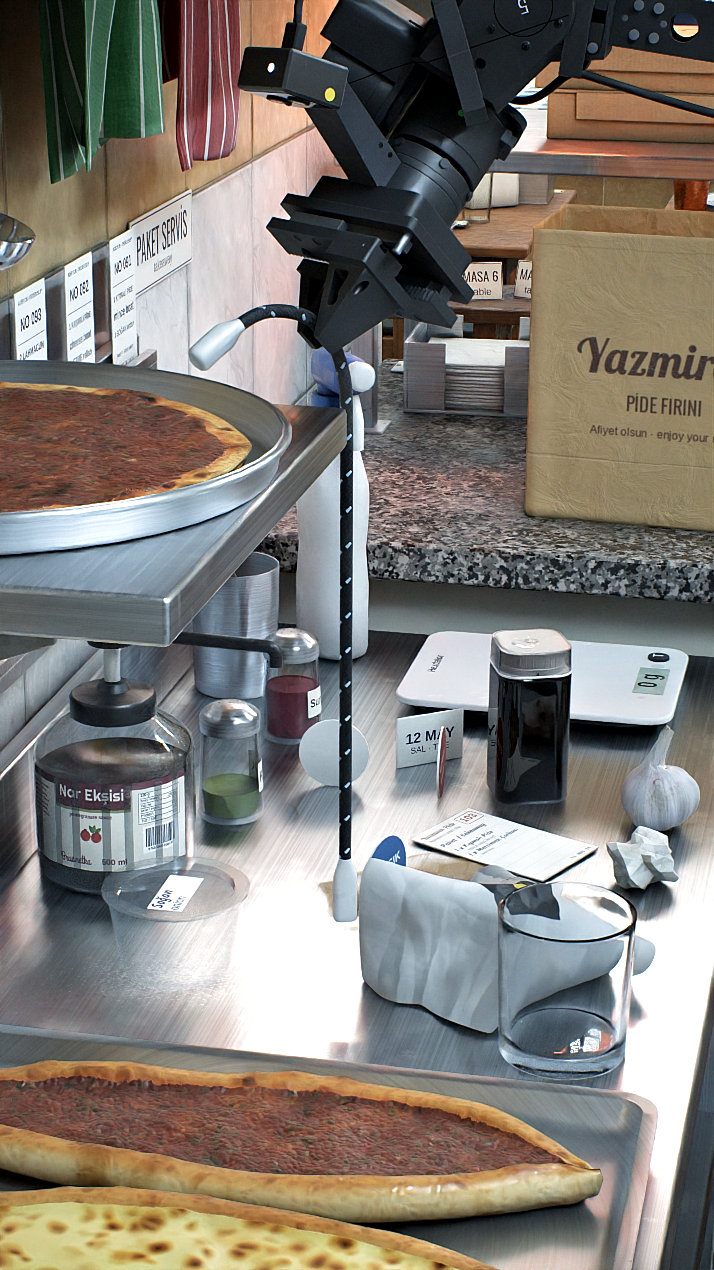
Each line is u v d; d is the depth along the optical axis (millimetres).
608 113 2458
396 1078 1379
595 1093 1360
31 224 1683
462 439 2504
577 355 2186
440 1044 1457
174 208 2001
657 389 2175
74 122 1636
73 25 1642
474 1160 1295
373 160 1369
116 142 1850
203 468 1145
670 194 7328
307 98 1321
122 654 1873
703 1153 2125
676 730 1938
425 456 2440
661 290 2146
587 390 2194
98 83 1583
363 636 2083
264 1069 1393
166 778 1629
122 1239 1224
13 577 1025
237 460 1164
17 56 1632
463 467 2403
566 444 2215
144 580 1022
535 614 2192
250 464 1117
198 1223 1236
